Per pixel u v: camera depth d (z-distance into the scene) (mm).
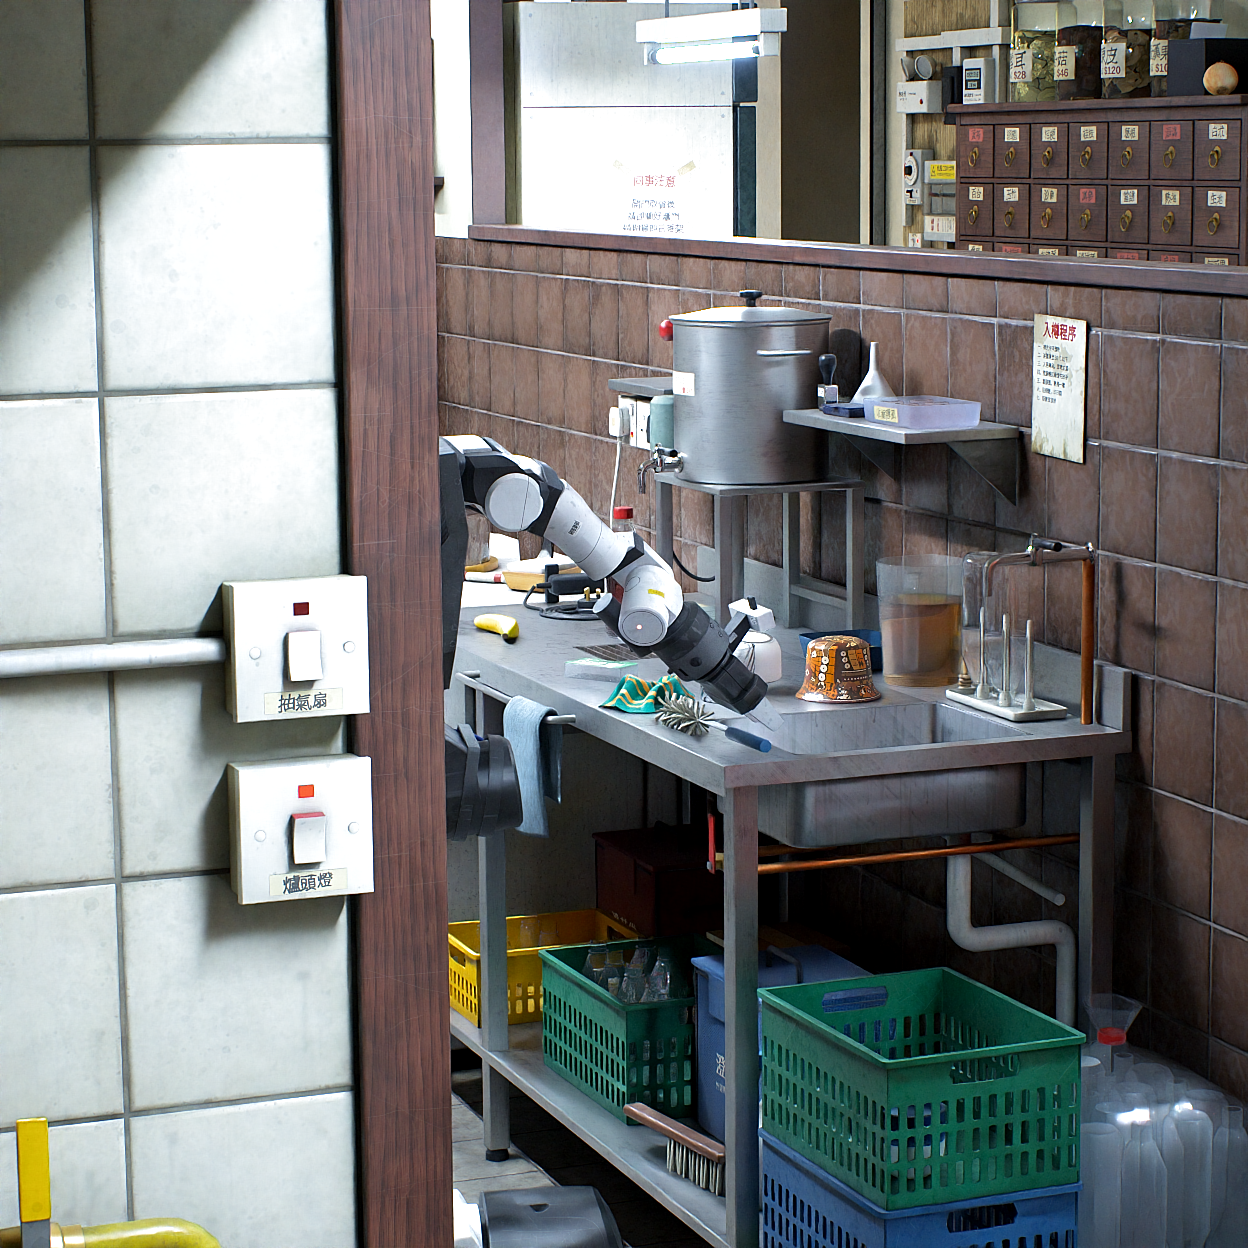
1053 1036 3999
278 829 1979
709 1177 4573
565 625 5412
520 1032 5360
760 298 5496
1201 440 4181
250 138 1951
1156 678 4333
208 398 1962
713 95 7119
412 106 1970
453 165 7014
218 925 2011
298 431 1985
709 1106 4786
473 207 6914
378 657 2012
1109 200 8405
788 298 5389
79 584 1949
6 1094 1977
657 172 7096
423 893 2045
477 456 4080
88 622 1954
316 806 1986
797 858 5404
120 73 1915
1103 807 4405
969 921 4436
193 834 1997
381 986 2044
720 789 4188
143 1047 2005
